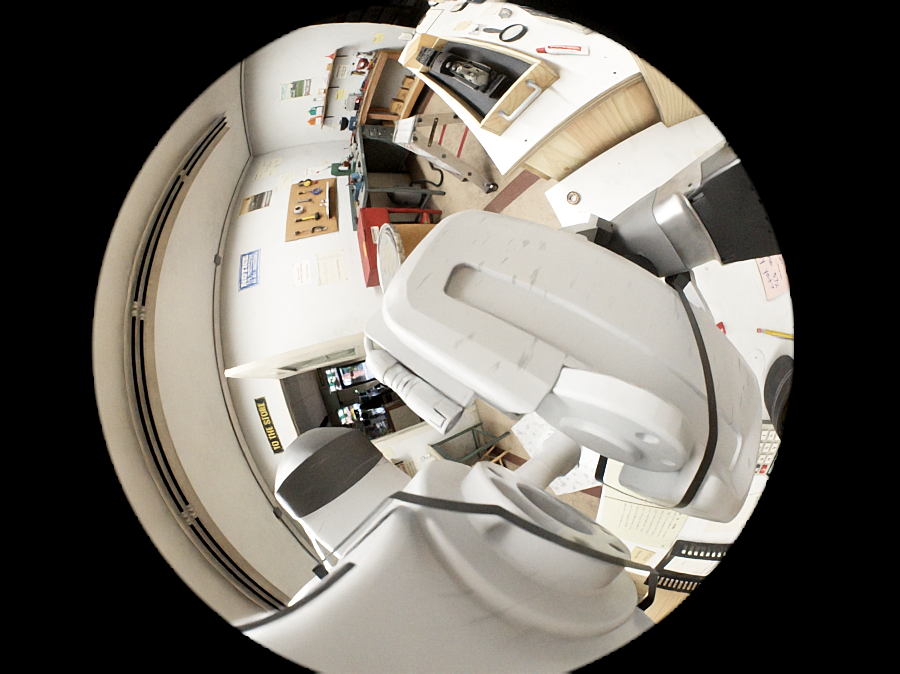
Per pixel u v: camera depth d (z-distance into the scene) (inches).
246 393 53.45
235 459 38.15
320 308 71.14
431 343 2.26
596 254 2.13
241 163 38.67
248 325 56.42
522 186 41.48
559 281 2.13
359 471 4.16
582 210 11.67
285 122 39.05
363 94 39.62
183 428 18.46
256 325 58.20
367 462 4.57
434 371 2.68
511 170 10.93
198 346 33.73
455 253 2.77
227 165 27.53
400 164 85.48
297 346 65.83
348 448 4.55
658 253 2.06
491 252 2.60
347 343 41.54
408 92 46.32
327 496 3.32
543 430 25.35
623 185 7.49
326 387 318.04
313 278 70.45
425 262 2.83
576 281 2.07
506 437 78.62
